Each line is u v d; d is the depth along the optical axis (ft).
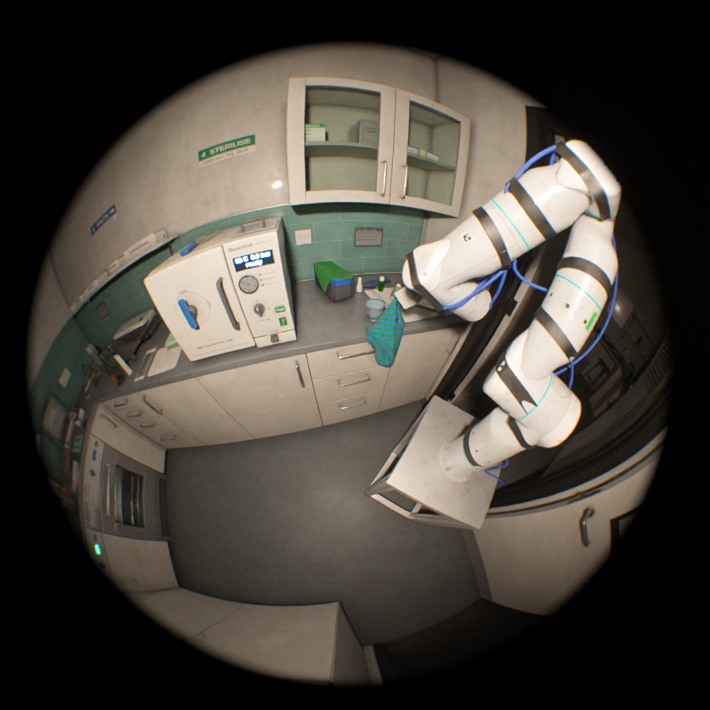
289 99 0.563
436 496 1.462
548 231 0.403
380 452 4.322
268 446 4.303
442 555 2.510
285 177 2.020
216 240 1.515
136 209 1.090
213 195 1.790
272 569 2.289
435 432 1.921
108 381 1.740
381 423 4.836
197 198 1.687
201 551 2.133
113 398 1.642
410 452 1.784
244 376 2.484
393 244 3.478
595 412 3.560
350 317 2.769
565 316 0.498
